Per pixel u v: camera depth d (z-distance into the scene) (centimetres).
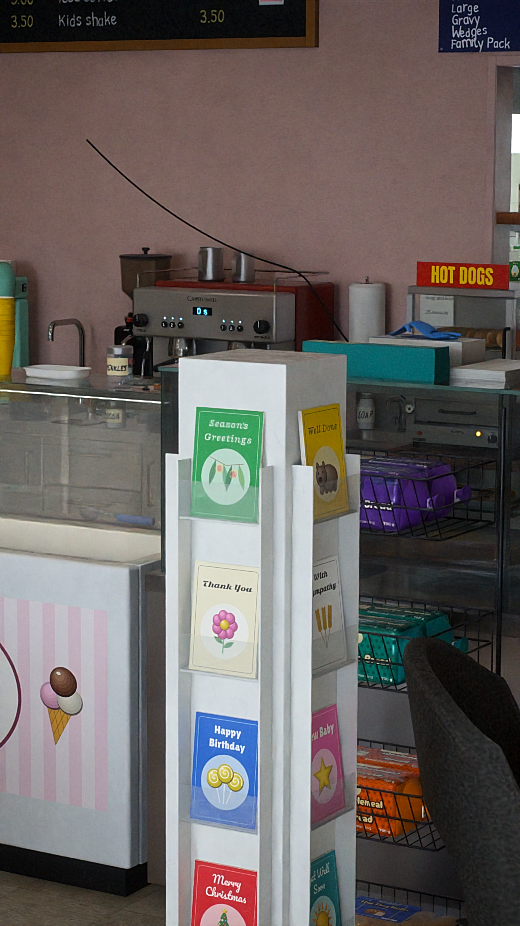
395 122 745.1
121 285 808.8
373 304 744.0
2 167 829.4
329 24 753.2
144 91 793.8
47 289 825.7
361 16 746.8
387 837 465.4
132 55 794.6
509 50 720.3
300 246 769.2
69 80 809.5
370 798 463.9
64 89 811.1
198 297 739.4
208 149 783.3
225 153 779.9
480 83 727.9
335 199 760.1
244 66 771.9
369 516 456.0
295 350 738.7
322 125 759.2
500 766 392.5
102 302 813.9
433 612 473.4
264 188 773.7
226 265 785.2
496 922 396.6
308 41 754.7
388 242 751.8
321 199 762.8
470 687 439.3
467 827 397.0
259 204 775.5
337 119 756.0
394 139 746.1
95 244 812.4
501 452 466.8
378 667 459.1
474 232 735.3
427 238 744.3
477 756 393.3
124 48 792.4
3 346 599.5
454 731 395.4
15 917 538.9
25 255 828.9
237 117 775.8
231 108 776.5
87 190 811.3
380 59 745.1
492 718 442.9
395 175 747.5
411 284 749.3
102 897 553.4
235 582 359.4
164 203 795.2
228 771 364.0
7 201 830.1
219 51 776.2
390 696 504.3
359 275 758.9
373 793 463.4
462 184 735.4
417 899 507.1
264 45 763.5
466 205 735.6
